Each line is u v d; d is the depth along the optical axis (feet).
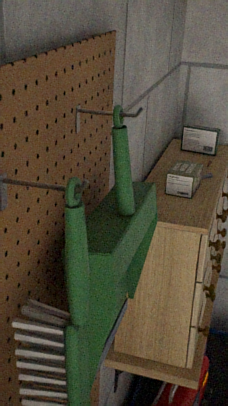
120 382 4.489
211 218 3.412
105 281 1.932
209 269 4.162
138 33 3.254
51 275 2.126
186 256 3.369
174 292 3.492
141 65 3.464
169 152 4.635
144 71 3.578
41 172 1.857
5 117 1.531
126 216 2.184
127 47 3.052
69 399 1.726
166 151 4.658
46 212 1.963
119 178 2.134
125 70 3.088
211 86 5.039
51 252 2.084
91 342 2.053
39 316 1.710
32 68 1.659
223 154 4.644
